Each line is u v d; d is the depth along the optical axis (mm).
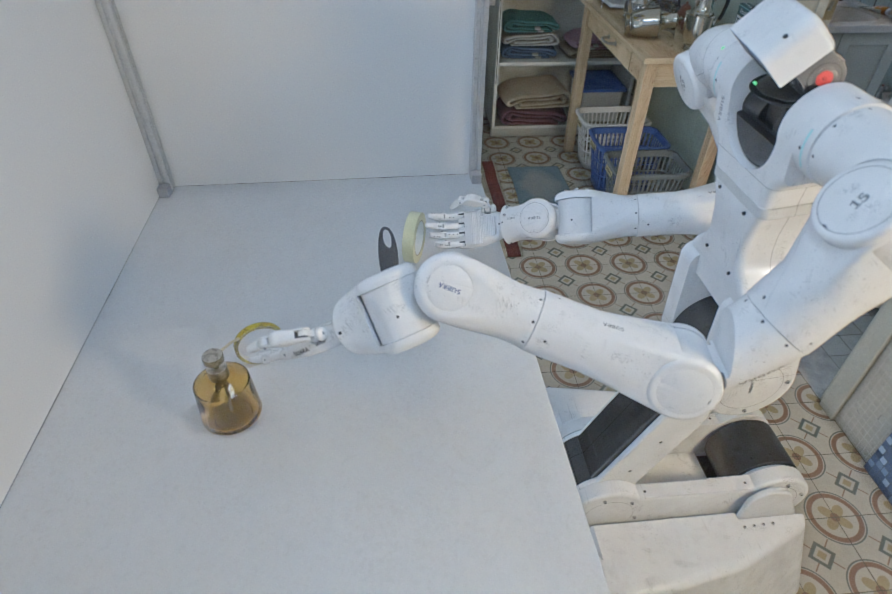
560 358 693
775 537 1184
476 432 974
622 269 2484
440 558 811
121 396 1021
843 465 1757
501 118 3377
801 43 639
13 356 910
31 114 997
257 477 903
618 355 675
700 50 875
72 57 1142
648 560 1143
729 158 825
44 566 794
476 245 1224
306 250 1361
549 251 2576
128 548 814
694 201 1048
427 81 1471
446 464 926
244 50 1373
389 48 1409
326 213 1484
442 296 667
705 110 960
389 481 901
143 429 968
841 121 624
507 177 3082
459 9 1370
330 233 1416
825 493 1683
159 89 1408
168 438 955
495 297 671
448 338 1144
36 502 865
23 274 947
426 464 925
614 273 2462
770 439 1263
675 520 1208
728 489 1191
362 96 1477
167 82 1400
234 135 1504
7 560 799
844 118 623
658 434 1088
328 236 1406
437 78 1469
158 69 1379
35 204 992
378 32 1382
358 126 1527
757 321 637
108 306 1200
